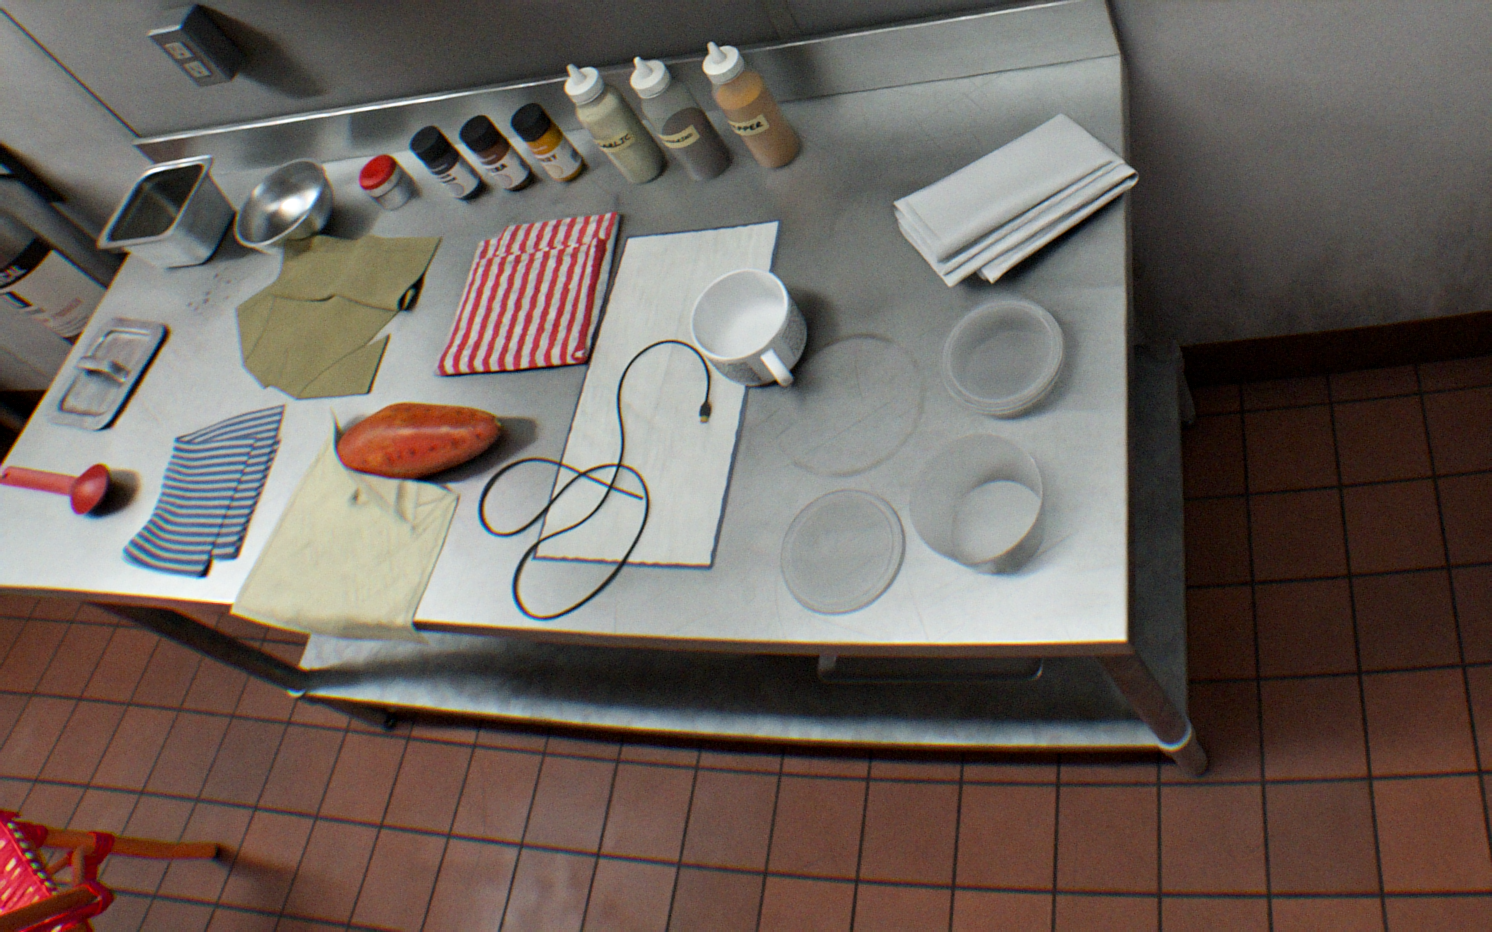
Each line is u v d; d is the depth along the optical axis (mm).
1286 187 1605
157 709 2081
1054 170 1261
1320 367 1953
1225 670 1668
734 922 1578
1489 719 1507
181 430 1399
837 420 1166
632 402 1247
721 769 1754
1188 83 1468
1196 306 1840
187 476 1328
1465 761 1478
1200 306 1839
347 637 1154
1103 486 1038
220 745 1992
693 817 1707
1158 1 1372
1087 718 1457
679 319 1313
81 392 1504
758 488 1132
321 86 1614
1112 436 1071
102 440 1425
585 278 1370
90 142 1788
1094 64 1415
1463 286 1759
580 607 1084
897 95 1473
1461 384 1881
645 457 1192
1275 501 1838
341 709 1840
